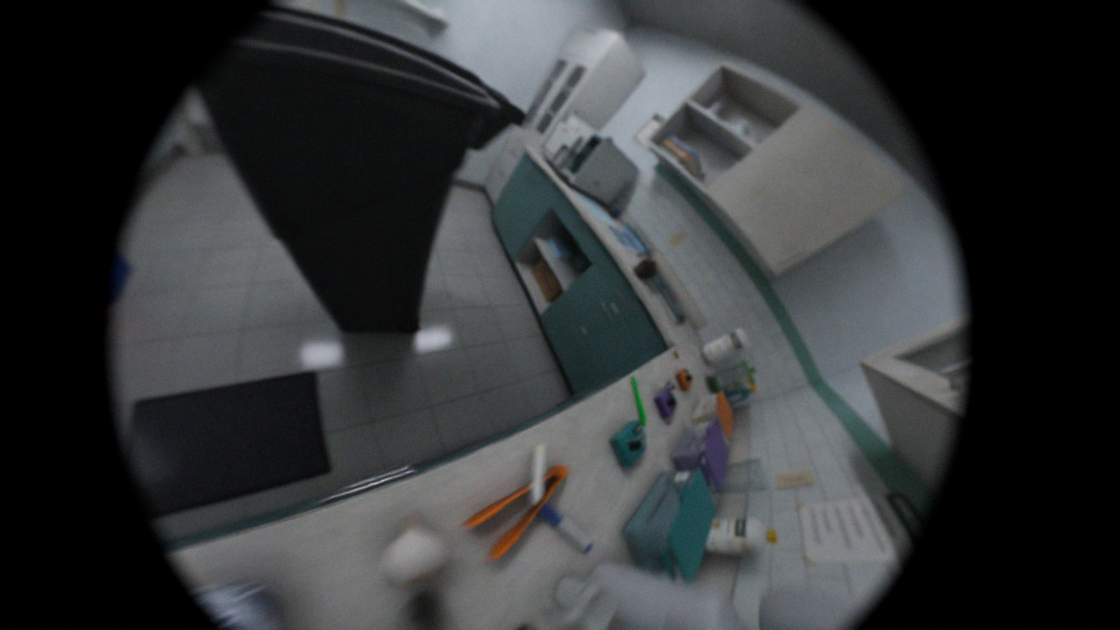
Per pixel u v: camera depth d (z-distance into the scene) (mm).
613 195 1541
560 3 818
